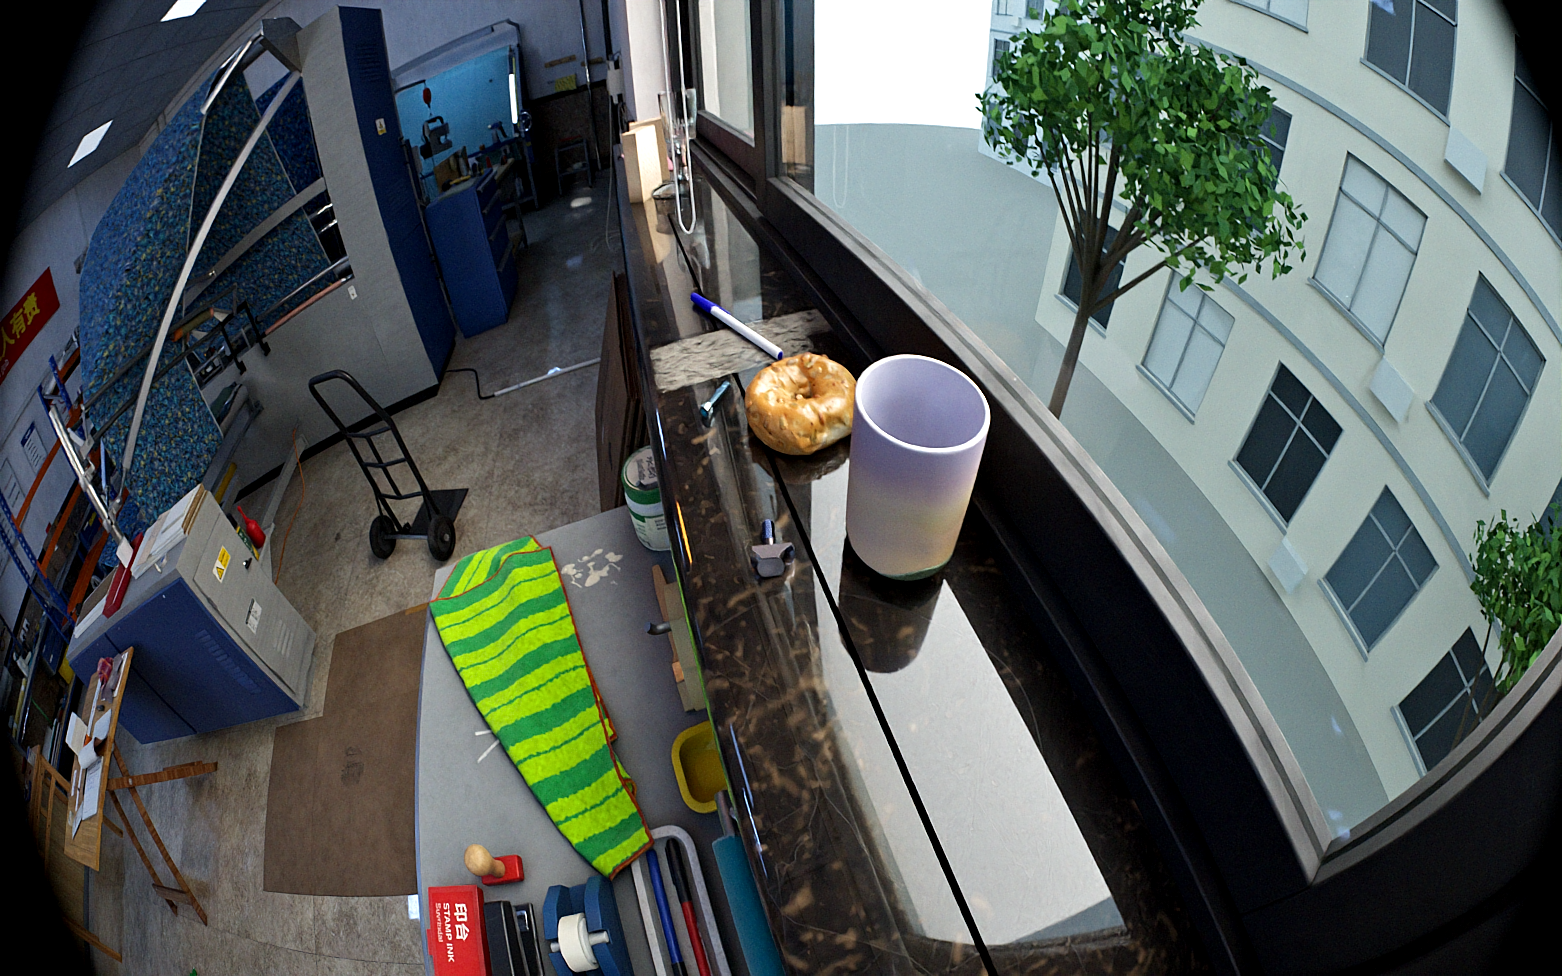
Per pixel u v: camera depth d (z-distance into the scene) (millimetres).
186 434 955
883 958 156
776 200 536
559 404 2152
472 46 3545
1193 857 146
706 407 366
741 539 298
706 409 366
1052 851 177
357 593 1442
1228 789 132
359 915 729
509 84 3702
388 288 1806
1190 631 162
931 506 228
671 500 321
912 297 336
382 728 1118
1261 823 111
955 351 291
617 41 1756
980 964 150
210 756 799
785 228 531
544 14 3721
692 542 297
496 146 3747
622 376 1299
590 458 1907
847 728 224
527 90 4141
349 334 1802
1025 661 241
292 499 1788
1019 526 264
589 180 4827
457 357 2542
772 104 497
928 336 313
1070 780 198
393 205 1728
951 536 253
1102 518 204
